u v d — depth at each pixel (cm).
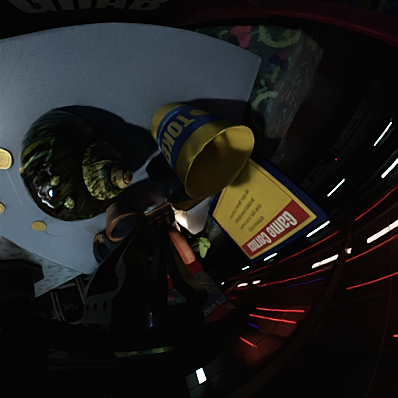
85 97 9.3
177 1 12.3
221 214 48.1
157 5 13.4
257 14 13.6
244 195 35.5
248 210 36.5
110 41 6.9
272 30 19.1
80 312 270.3
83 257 25.0
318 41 18.6
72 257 22.3
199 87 16.7
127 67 9.8
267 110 33.0
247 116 38.5
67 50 5.1
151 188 25.8
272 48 22.3
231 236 48.6
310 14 7.9
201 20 22.0
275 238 32.1
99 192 11.0
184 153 11.4
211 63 14.5
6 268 12.9
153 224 35.5
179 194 28.0
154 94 14.0
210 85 17.3
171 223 41.9
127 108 13.2
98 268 7.0
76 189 8.9
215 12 16.3
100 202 11.9
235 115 25.4
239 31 24.6
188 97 17.0
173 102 16.0
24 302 13.4
